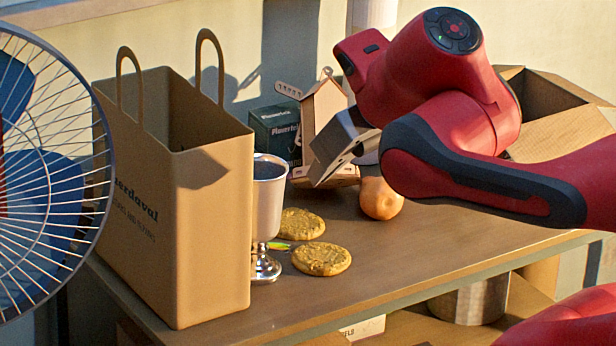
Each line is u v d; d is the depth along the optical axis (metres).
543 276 2.957
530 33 2.842
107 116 2.133
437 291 2.296
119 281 2.216
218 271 2.109
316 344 2.397
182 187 2.012
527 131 2.430
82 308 2.533
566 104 2.571
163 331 2.110
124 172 2.127
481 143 1.716
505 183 1.623
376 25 2.432
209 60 2.464
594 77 2.993
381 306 2.242
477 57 1.716
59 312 2.495
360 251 2.314
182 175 2.003
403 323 2.745
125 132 2.094
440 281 2.269
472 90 1.725
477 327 2.742
